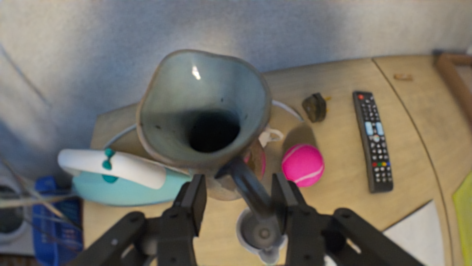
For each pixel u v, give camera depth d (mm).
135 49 307
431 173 265
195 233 87
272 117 364
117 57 308
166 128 94
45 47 206
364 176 289
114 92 383
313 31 356
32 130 374
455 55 345
